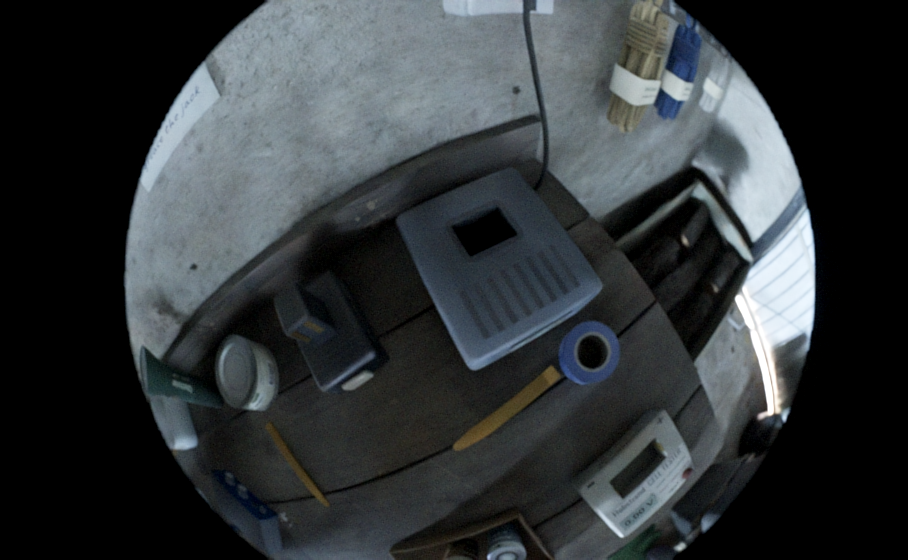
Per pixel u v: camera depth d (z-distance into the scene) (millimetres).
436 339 288
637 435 209
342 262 327
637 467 207
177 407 198
